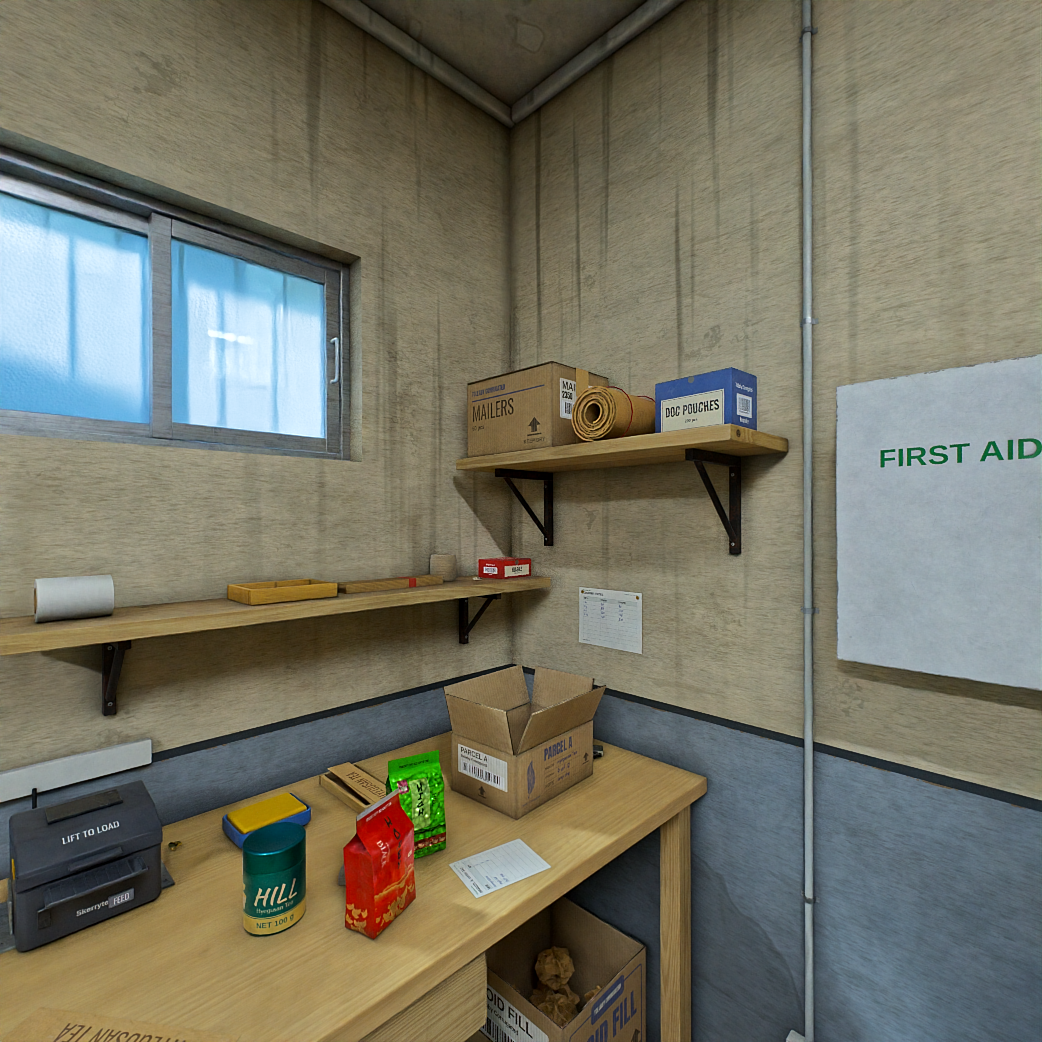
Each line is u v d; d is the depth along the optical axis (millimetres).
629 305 1405
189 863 941
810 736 1092
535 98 1594
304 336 1344
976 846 924
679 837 1224
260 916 773
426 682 1495
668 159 1325
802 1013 1119
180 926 794
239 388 1241
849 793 1057
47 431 997
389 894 789
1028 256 875
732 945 1221
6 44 915
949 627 827
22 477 929
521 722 1361
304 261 1337
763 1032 1174
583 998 1431
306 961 730
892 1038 1009
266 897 773
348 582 1236
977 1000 923
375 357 1389
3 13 913
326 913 819
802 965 1118
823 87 1084
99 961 731
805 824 1099
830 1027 1082
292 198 1244
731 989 1223
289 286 1319
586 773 1245
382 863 781
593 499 1489
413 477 1467
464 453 1587
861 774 1043
